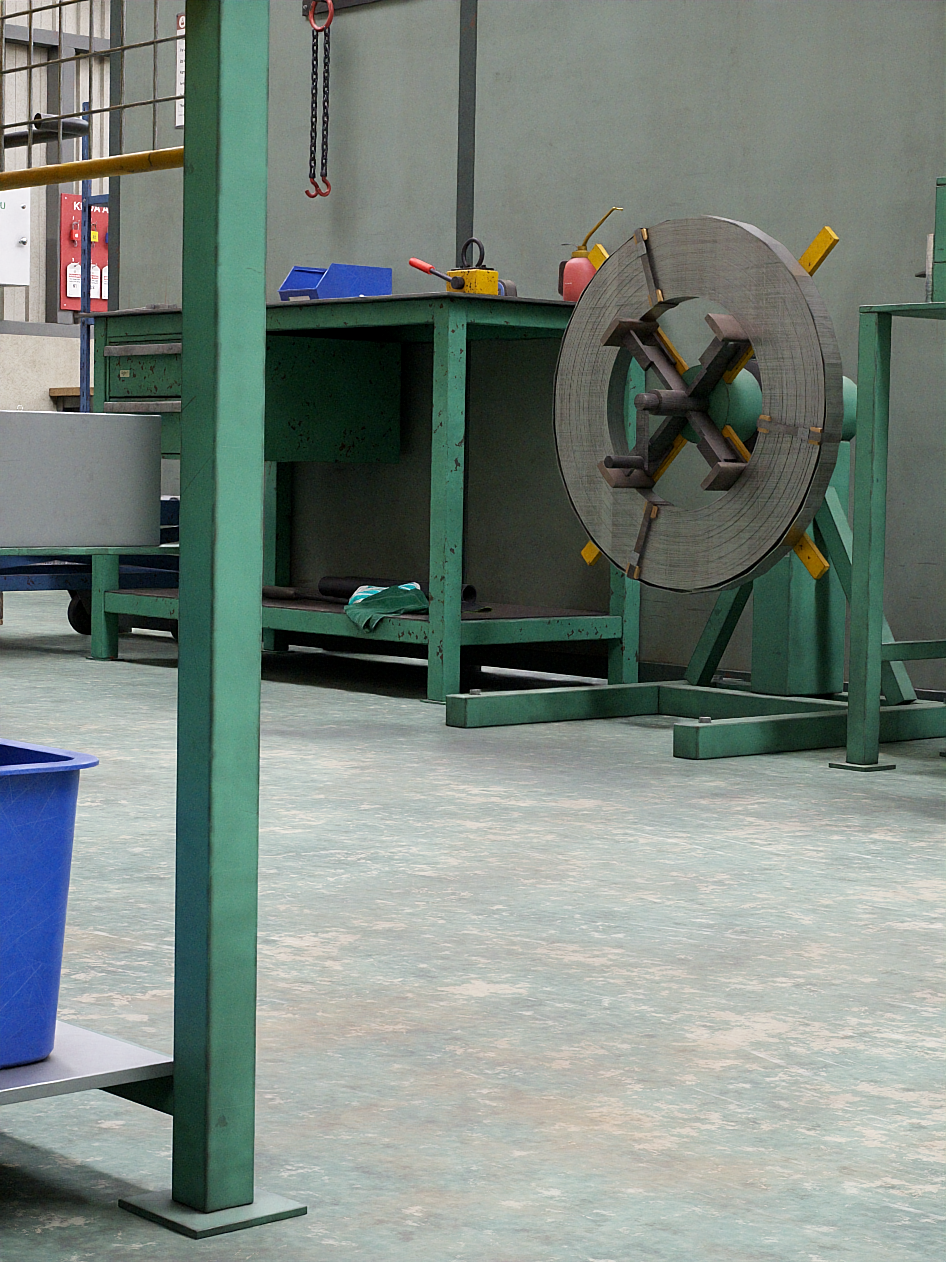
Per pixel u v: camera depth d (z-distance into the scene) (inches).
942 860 126.91
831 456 175.03
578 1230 64.16
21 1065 64.23
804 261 177.40
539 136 227.41
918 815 143.49
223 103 62.33
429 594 205.33
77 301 429.06
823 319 174.94
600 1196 67.20
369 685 220.86
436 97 237.89
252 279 63.26
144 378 235.47
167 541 262.10
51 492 61.78
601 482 190.64
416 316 205.79
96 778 153.00
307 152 252.95
